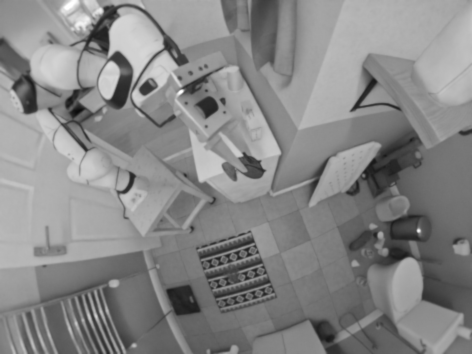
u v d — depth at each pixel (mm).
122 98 177
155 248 1208
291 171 785
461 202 617
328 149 642
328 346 884
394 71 159
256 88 593
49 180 365
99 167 361
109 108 1733
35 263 206
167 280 1131
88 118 1713
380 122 514
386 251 1144
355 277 1146
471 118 152
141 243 956
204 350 941
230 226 1281
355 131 529
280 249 1232
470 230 549
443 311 470
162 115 1616
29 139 259
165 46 143
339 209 1320
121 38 119
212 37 529
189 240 1241
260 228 1279
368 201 1338
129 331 565
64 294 323
